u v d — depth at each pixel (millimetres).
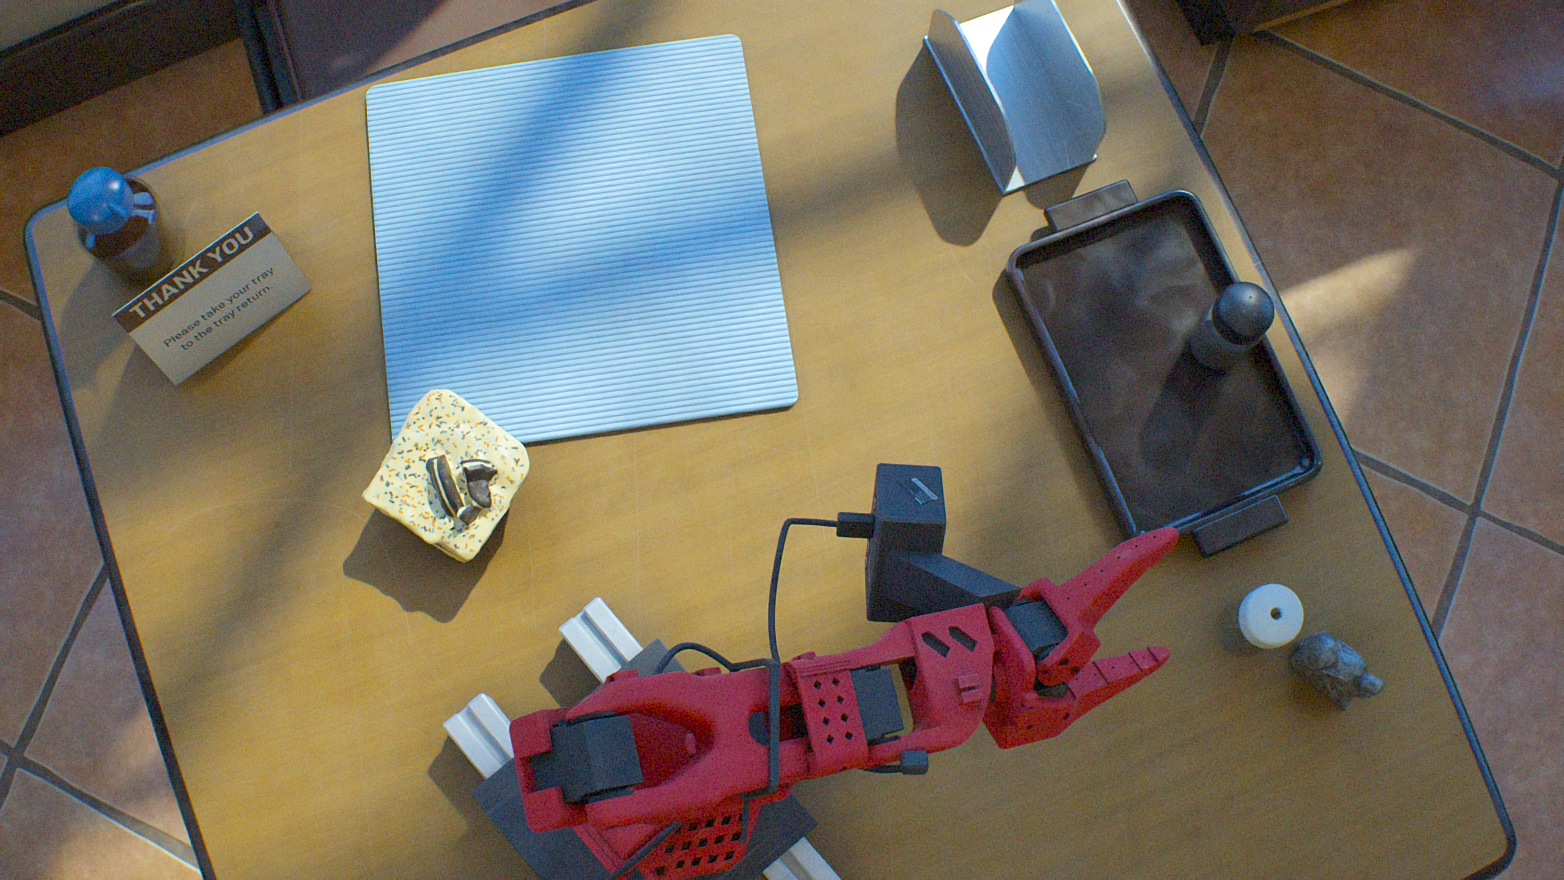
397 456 914
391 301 981
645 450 960
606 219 994
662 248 989
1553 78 1822
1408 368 1724
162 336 934
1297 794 905
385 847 900
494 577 940
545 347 973
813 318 981
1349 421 1708
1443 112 1807
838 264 990
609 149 1006
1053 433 962
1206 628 931
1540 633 1645
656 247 989
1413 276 1752
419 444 915
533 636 932
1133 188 1003
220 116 1805
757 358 971
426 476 912
